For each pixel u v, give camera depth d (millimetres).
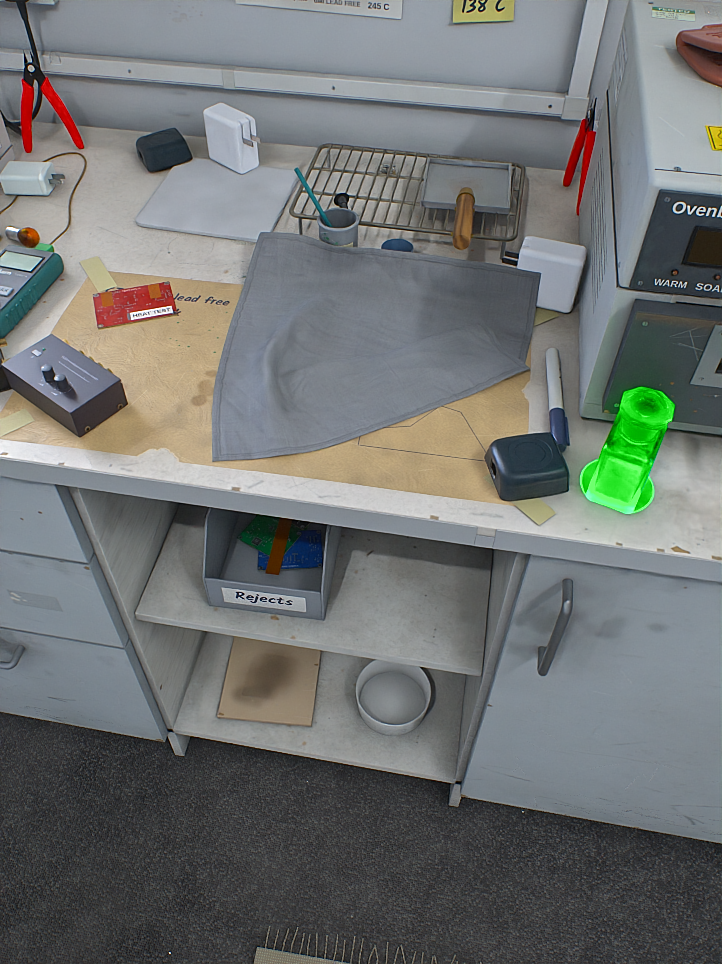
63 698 1208
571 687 909
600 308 718
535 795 1161
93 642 1044
